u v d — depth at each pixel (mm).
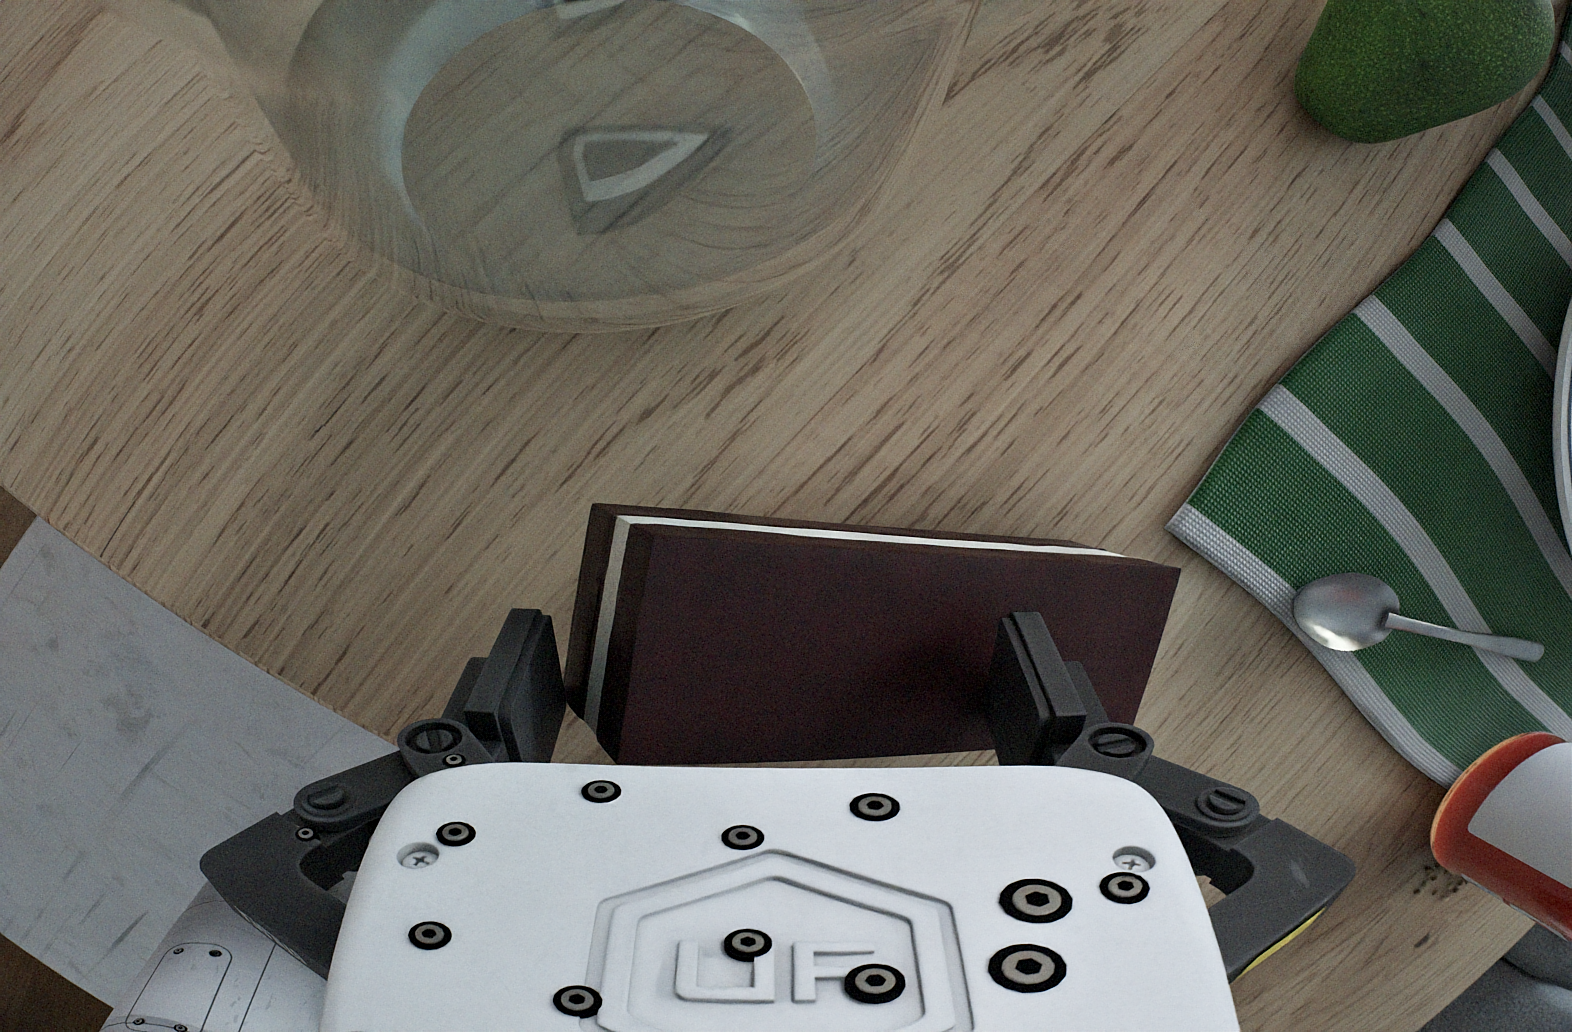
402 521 226
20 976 912
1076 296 245
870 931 94
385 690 231
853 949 90
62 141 194
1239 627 266
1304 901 115
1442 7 181
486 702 151
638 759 167
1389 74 206
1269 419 254
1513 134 259
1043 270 242
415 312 220
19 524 866
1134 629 213
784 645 175
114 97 195
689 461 235
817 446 239
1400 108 214
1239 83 244
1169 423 253
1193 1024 78
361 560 226
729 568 168
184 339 210
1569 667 295
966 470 246
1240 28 242
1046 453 249
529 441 229
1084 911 96
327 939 104
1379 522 267
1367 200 255
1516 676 289
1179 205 246
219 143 204
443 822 108
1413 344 262
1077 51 236
